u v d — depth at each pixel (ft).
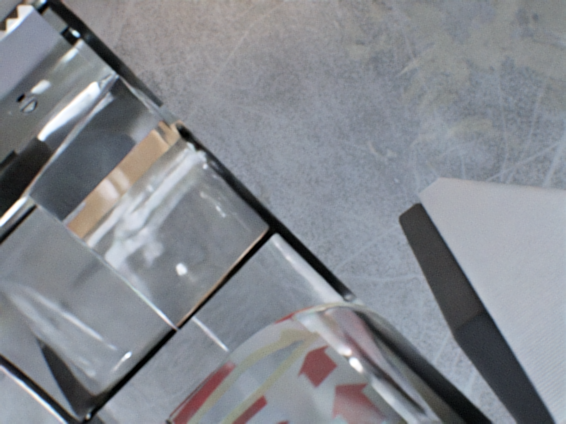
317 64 0.660
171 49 0.663
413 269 0.645
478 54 0.657
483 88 0.656
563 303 0.167
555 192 0.218
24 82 0.338
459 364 0.639
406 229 0.282
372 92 0.657
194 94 0.660
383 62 0.659
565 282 0.174
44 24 0.340
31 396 0.643
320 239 0.649
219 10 0.665
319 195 0.652
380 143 0.654
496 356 0.197
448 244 0.237
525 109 0.654
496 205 0.239
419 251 0.257
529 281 0.185
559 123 0.652
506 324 0.175
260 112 0.658
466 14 0.661
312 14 0.663
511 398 0.198
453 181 0.285
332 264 0.647
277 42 0.662
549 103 0.654
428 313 0.642
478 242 0.224
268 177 0.654
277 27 0.663
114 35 0.665
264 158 0.655
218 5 0.666
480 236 0.227
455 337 0.198
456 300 0.211
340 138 0.655
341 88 0.658
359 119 0.656
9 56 0.340
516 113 0.654
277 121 0.657
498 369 0.198
